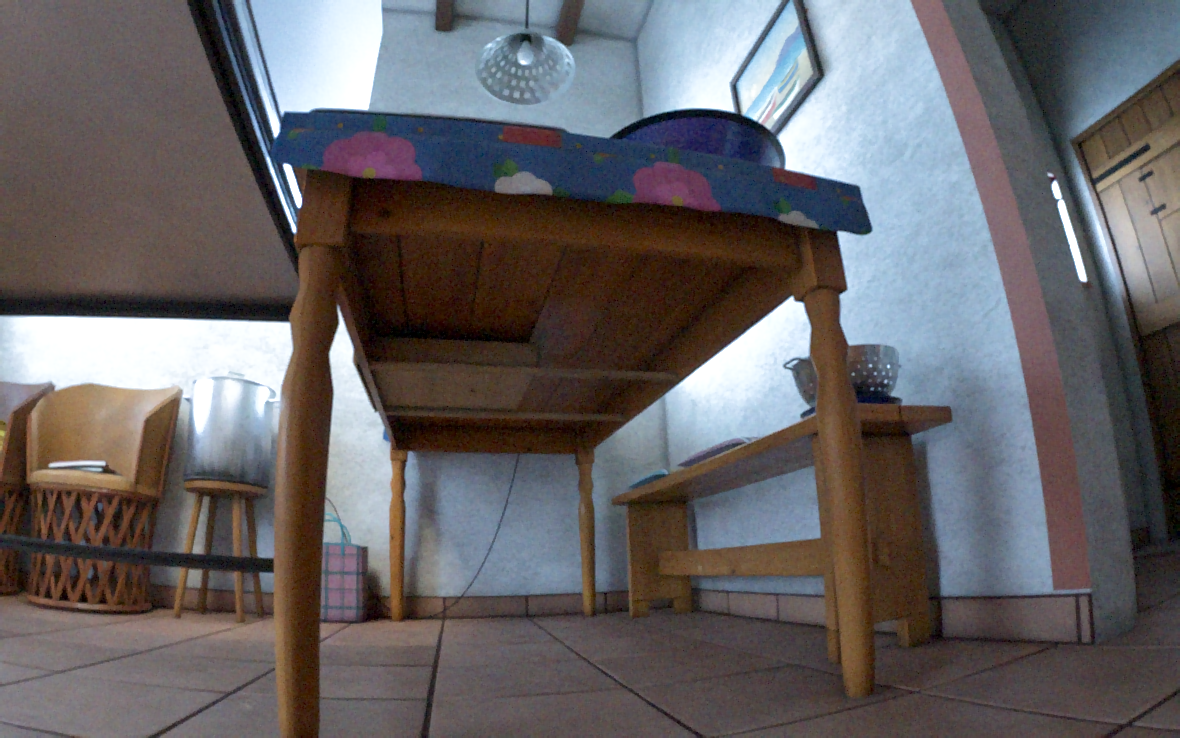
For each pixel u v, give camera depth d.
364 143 0.728
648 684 0.997
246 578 2.124
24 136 0.682
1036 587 0.892
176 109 0.717
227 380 1.916
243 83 0.683
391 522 2.205
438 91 2.913
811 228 0.929
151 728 0.580
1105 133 2.397
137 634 1.268
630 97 3.213
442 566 2.345
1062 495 0.858
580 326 1.426
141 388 2.181
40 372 2.055
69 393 1.893
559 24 3.119
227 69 0.630
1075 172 2.597
